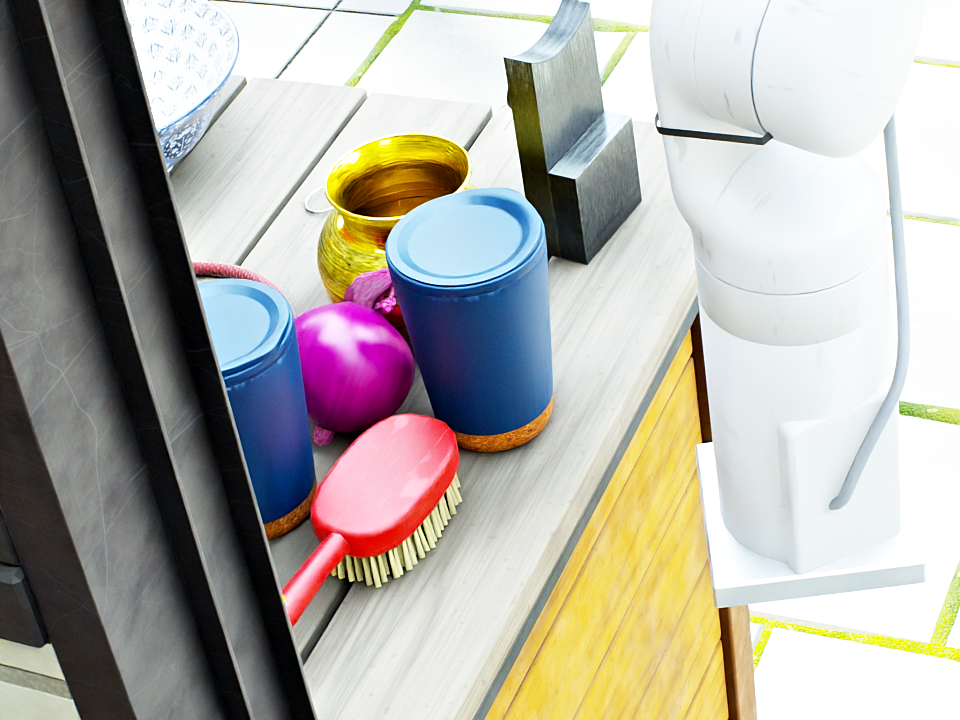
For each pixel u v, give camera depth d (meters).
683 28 0.995
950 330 2.293
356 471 1.231
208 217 1.502
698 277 1.096
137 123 0.618
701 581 1.622
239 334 1.195
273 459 1.216
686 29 0.994
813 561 1.156
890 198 1.078
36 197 0.586
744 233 1.046
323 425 1.293
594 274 1.399
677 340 1.380
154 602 0.673
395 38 2.868
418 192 1.405
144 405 0.641
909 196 2.473
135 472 0.653
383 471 1.228
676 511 1.547
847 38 0.961
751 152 1.057
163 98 1.589
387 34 2.876
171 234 0.641
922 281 2.359
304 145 1.551
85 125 0.602
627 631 1.484
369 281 1.307
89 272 0.615
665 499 1.515
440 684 1.159
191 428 0.679
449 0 2.921
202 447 0.687
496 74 2.772
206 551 0.699
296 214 1.491
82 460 0.626
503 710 1.298
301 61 2.857
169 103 1.584
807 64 0.962
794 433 1.100
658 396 1.469
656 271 1.393
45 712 0.691
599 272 1.400
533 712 1.344
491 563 1.221
